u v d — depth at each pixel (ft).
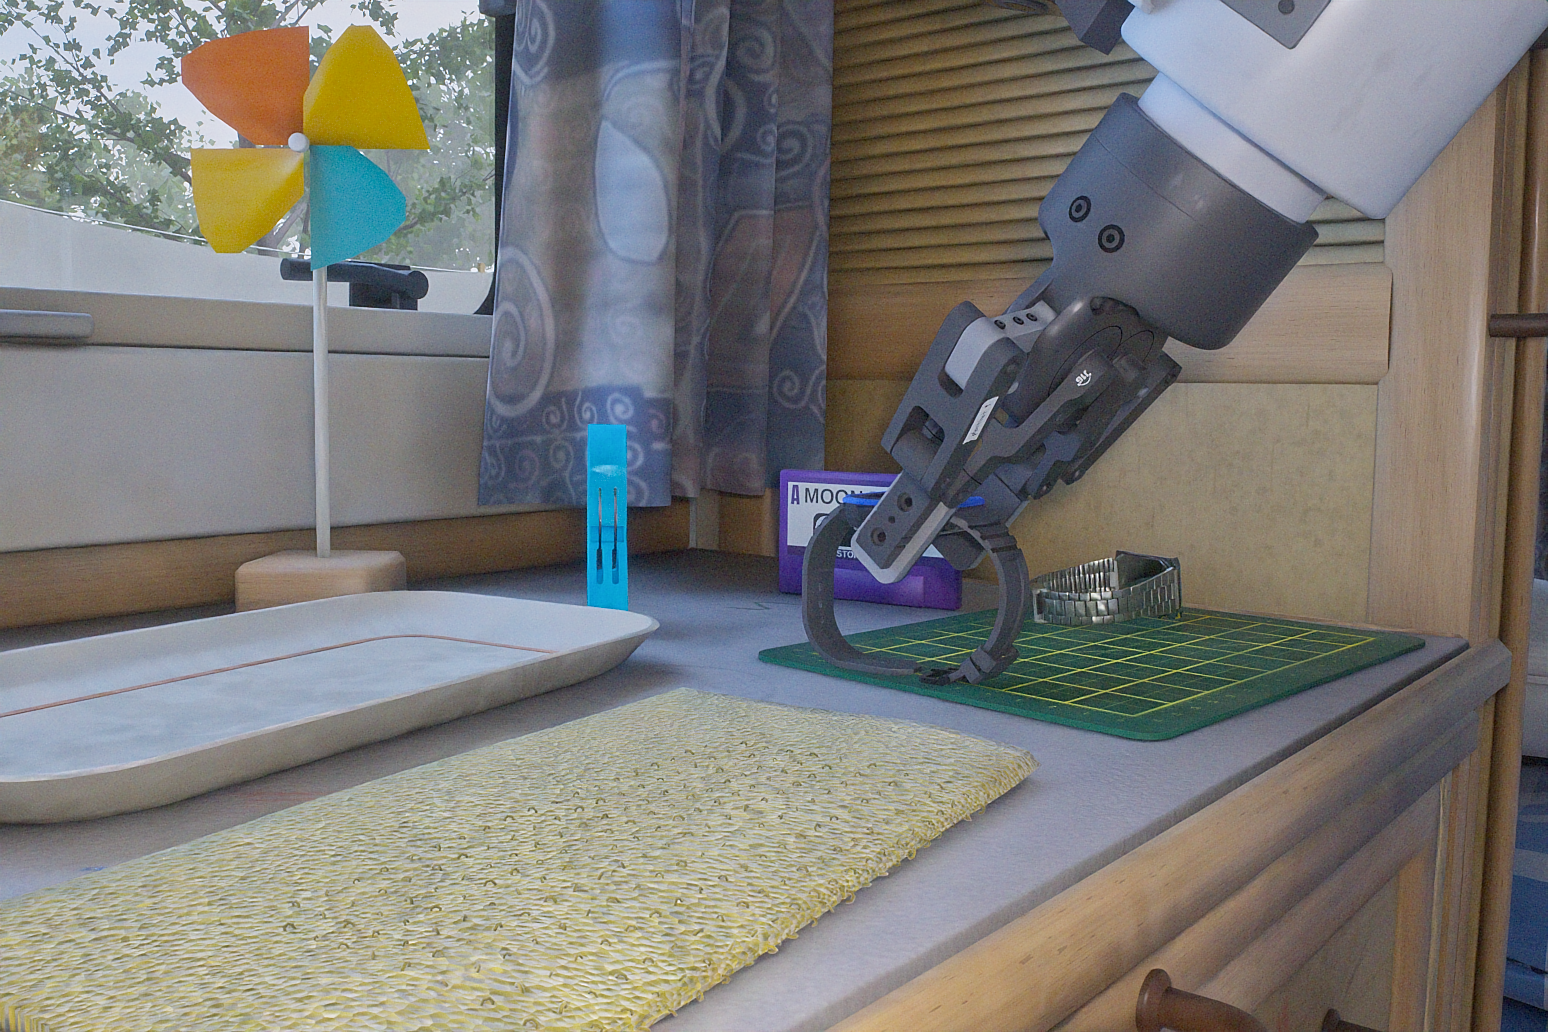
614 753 1.129
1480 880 2.216
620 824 0.957
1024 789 1.164
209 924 0.753
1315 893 1.501
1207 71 1.191
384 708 1.221
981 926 0.874
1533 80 2.099
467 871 0.858
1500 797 2.186
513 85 2.217
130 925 0.747
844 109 2.779
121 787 0.997
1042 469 1.566
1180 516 2.359
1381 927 1.828
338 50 1.805
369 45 1.801
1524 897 2.505
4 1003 0.647
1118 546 2.438
